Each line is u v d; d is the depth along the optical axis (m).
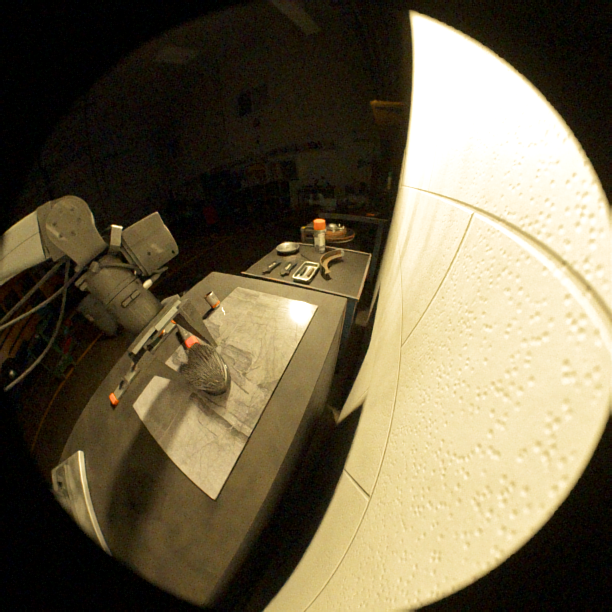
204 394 0.202
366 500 0.100
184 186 6.415
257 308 0.334
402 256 0.393
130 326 0.134
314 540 0.126
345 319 0.725
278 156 4.455
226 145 4.508
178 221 8.749
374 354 0.463
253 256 2.810
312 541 0.129
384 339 0.378
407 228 0.377
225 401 0.196
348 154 3.749
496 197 0.052
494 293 0.059
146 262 0.141
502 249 0.053
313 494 0.423
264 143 4.190
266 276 0.782
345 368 1.226
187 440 0.150
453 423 0.062
